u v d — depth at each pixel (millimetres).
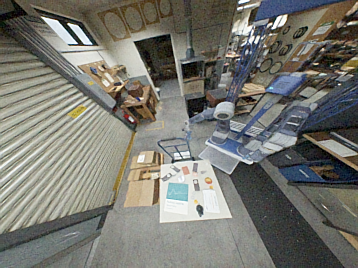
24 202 733
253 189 1309
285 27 2168
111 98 1938
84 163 1211
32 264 727
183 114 2943
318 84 2803
